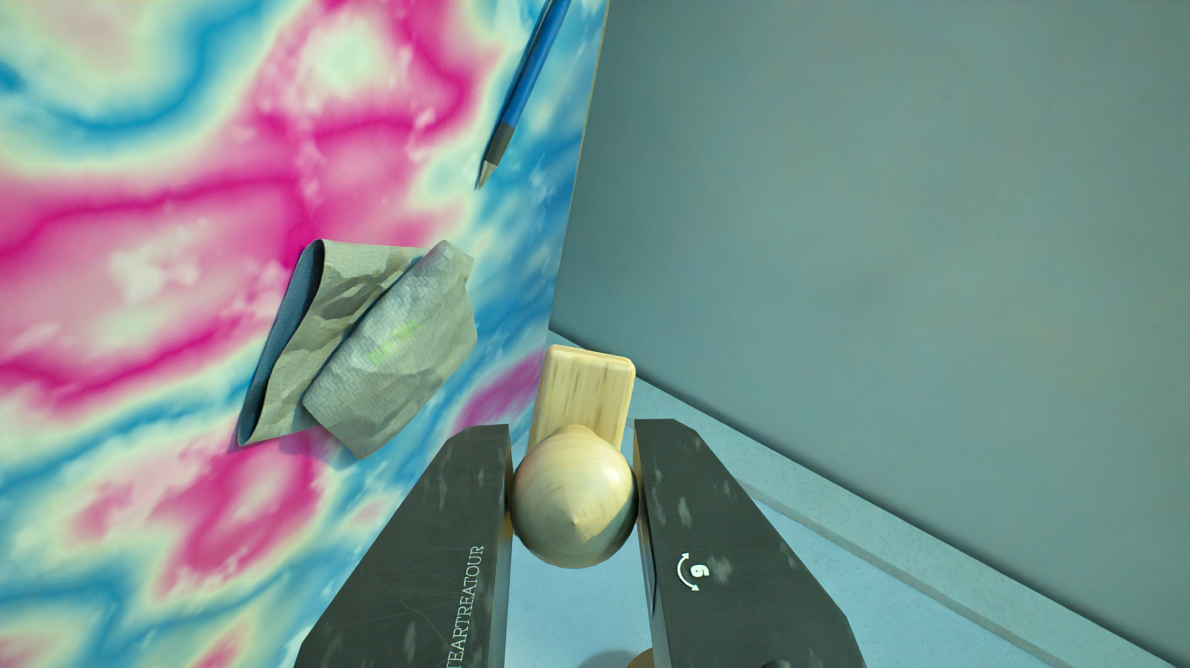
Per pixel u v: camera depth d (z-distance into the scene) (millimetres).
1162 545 636
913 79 543
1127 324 555
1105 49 474
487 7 352
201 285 279
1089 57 480
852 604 683
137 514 305
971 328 622
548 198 527
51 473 259
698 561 133
